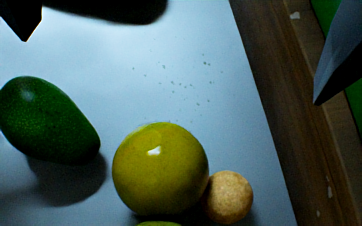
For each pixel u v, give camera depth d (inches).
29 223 11.56
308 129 10.60
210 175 12.78
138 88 13.45
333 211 9.93
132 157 10.04
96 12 14.22
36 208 11.74
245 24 13.73
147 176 9.82
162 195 9.90
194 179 10.23
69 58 13.50
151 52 13.94
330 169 9.68
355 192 8.91
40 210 11.74
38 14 4.33
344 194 9.17
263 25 12.21
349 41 3.29
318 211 10.81
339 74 3.48
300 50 10.09
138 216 12.08
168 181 9.84
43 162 12.24
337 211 9.71
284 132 12.26
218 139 13.20
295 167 11.90
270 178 12.98
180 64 13.92
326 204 10.26
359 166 9.14
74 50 13.62
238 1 13.92
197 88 13.70
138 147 10.13
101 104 13.11
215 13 14.79
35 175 12.07
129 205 10.43
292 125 11.58
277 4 10.82
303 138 11.01
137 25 14.23
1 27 13.58
